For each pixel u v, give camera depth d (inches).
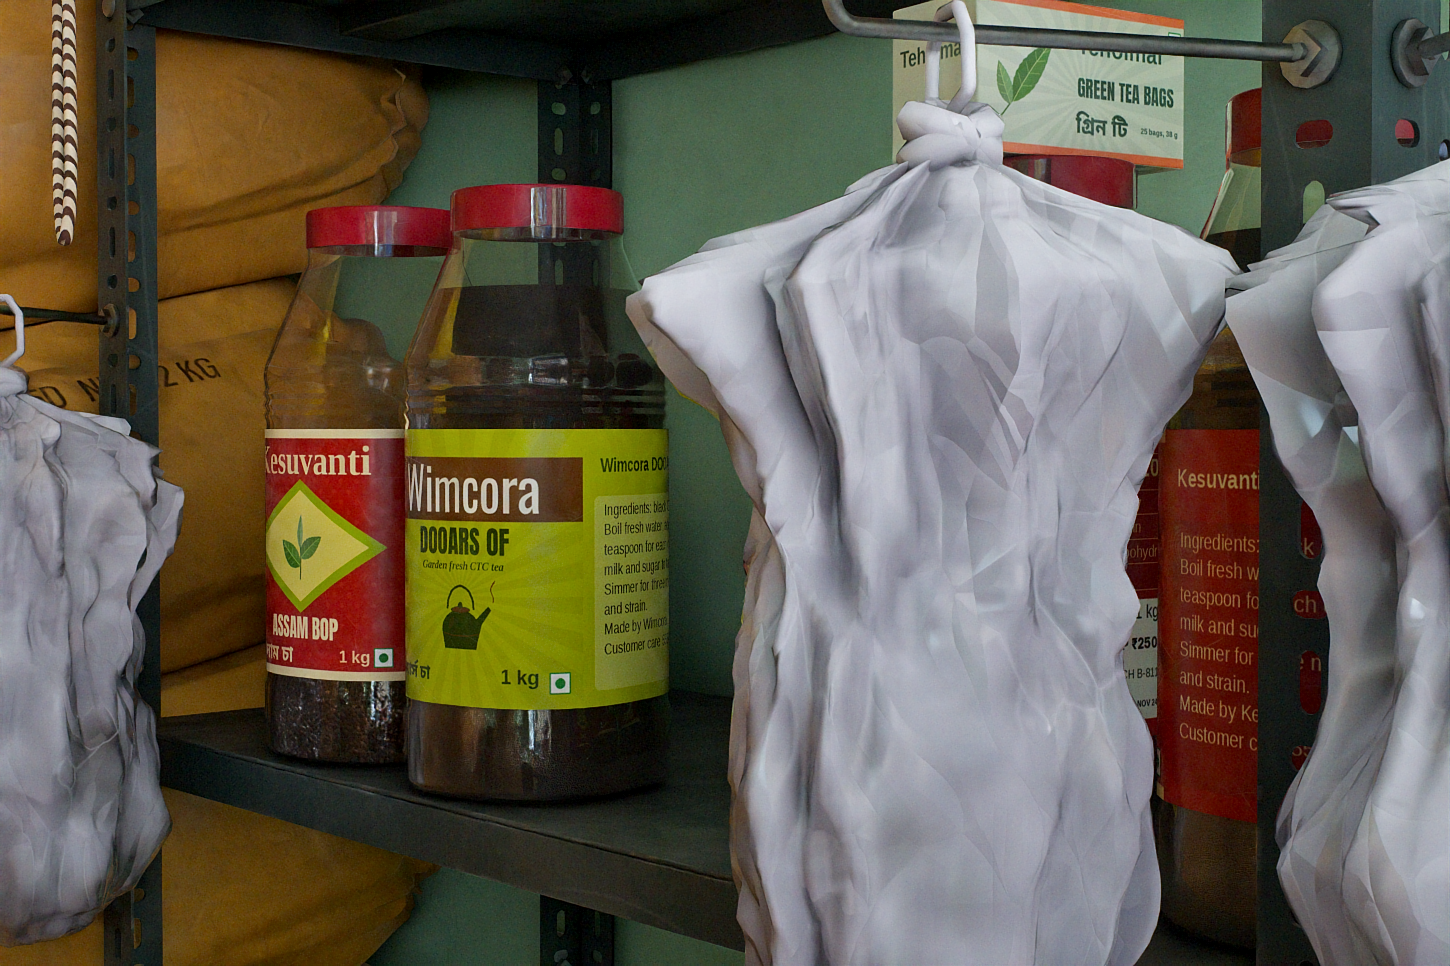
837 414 22.41
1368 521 21.62
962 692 23.26
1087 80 37.38
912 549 23.44
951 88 36.54
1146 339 23.20
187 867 55.13
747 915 23.85
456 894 68.41
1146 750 24.02
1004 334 22.41
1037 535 23.78
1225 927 29.14
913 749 23.01
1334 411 21.53
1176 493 29.92
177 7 52.94
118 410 51.18
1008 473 23.28
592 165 61.40
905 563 23.43
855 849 22.63
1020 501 23.47
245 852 56.27
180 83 55.08
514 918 65.93
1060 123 37.04
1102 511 23.89
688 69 58.74
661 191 59.74
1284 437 21.70
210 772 48.15
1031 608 23.57
